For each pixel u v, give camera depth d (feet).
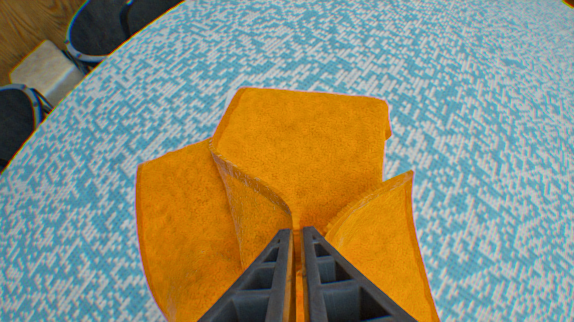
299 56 0.617
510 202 0.442
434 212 0.443
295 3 0.734
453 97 0.566
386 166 0.486
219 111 0.547
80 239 0.424
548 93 0.599
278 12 0.710
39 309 0.350
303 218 0.428
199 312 0.302
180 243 0.410
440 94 0.569
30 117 2.272
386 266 0.368
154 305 0.379
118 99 0.578
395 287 0.355
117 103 0.573
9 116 2.077
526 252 0.390
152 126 0.536
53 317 0.347
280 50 0.628
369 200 0.347
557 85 0.623
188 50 0.643
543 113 0.557
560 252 0.378
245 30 0.671
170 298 0.345
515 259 0.387
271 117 0.491
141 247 0.415
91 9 2.440
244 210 0.369
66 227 0.434
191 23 0.703
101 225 0.439
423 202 0.453
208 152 0.475
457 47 0.661
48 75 3.196
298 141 0.473
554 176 0.464
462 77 0.600
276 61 0.610
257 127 0.486
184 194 0.454
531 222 0.418
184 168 0.465
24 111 2.153
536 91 0.598
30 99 1.787
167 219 0.439
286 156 0.468
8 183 0.479
